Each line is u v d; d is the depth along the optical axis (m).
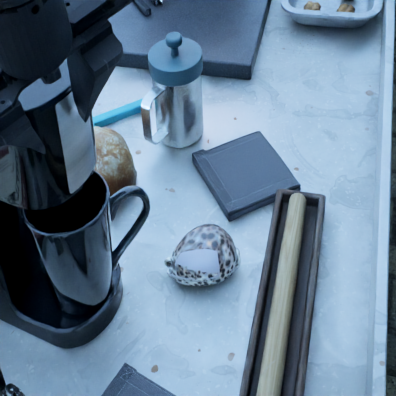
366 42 1.067
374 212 0.794
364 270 0.759
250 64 0.998
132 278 0.768
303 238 0.784
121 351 0.703
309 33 1.092
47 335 0.703
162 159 0.903
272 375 0.638
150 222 0.825
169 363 0.690
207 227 0.747
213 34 1.057
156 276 0.768
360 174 0.864
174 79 0.852
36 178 0.585
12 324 0.726
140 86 1.017
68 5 0.514
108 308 0.712
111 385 0.660
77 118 0.587
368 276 0.753
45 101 0.548
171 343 0.706
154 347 0.704
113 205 0.675
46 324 0.699
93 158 0.633
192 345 0.703
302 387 0.639
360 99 0.969
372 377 0.585
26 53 0.452
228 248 0.739
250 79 1.011
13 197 0.605
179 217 0.829
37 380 0.684
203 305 0.737
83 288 0.674
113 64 0.510
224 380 0.674
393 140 2.284
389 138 0.795
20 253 0.712
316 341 0.699
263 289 0.718
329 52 1.053
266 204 0.832
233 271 0.752
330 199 0.837
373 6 1.078
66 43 0.473
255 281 0.756
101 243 0.657
